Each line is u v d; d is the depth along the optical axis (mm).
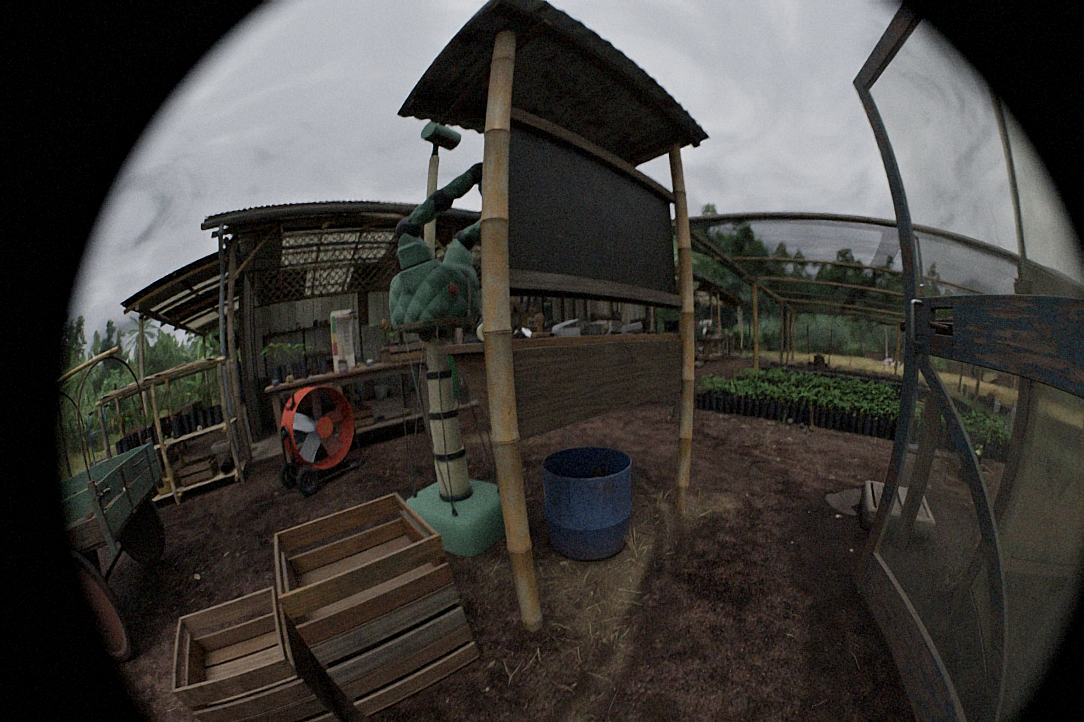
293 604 452
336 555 792
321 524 755
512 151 731
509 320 777
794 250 3471
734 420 3426
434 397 1446
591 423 3593
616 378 1207
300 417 1986
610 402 1200
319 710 445
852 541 1241
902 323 768
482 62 643
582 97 945
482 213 694
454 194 1061
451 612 784
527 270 866
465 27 448
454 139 1181
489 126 613
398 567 658
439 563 785
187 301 2487
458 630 799
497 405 805
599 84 867
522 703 715
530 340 922
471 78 713
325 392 2311
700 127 1176
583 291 1005
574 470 1653
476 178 1039
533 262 876
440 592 751
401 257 1144
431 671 730
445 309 1253
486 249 709
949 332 518
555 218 901
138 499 465
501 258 721
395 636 729
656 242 1335
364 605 588
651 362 1376
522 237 830
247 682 307
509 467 847
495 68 547
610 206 1076
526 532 918
